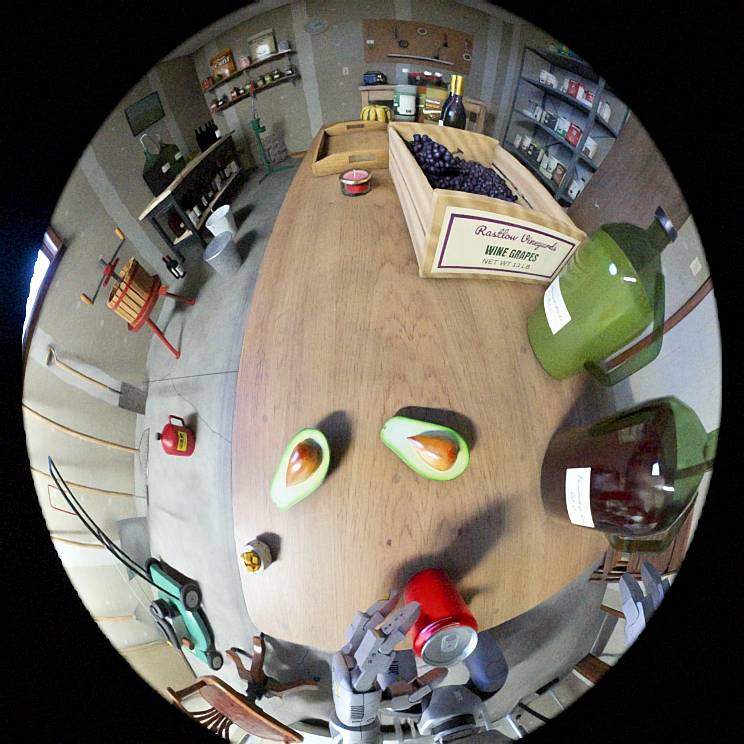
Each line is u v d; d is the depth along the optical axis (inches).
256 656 18.79
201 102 28.72
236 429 11.07
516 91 24.32
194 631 18.14
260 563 7.98
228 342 46.50
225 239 48.90
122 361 35.60
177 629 14.58
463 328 12.40
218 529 33.40
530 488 9.38
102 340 26.13
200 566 29.80
